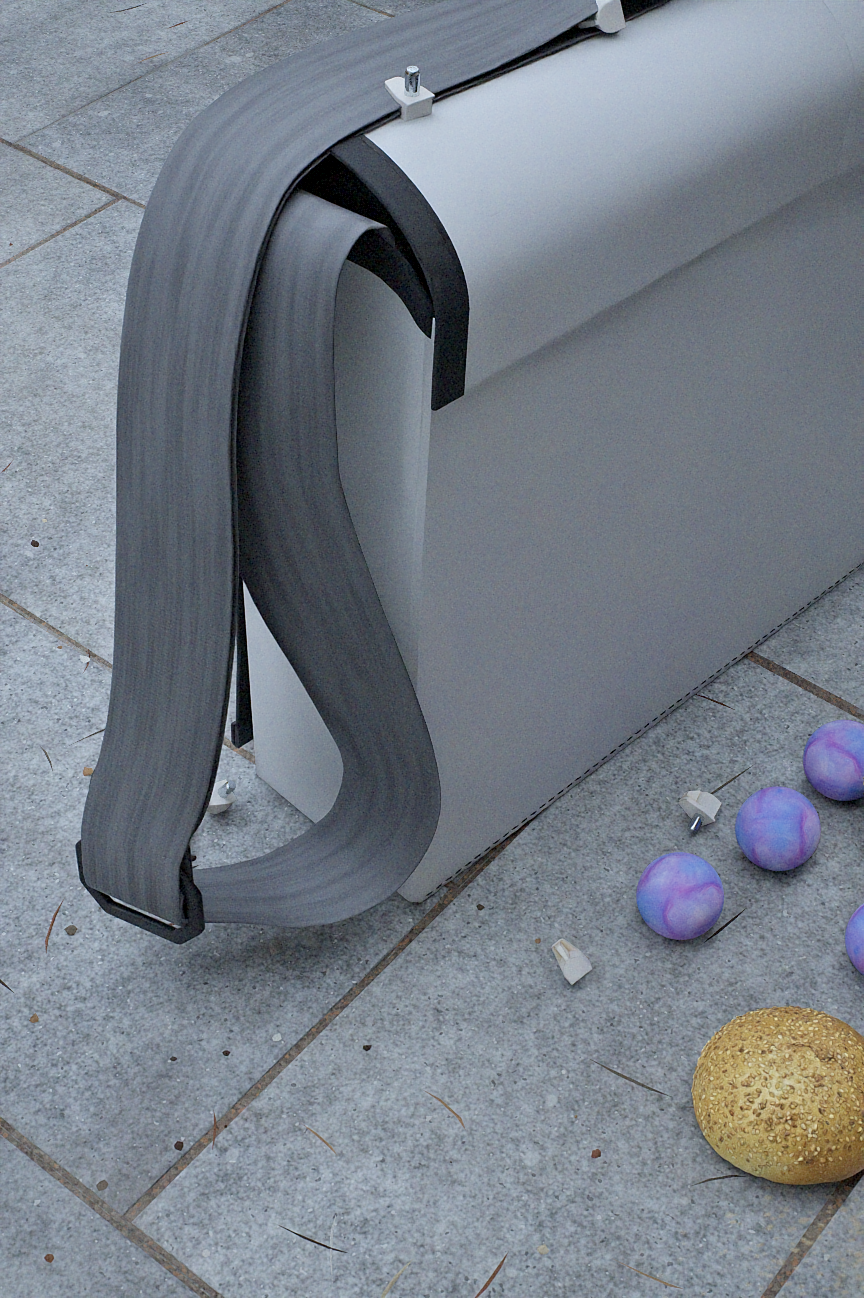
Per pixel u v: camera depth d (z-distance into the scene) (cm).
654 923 77.8
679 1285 68.4
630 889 81.2
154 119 126.5
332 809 77.4
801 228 73.1
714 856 82.6
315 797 80.3
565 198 61.4
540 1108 73.5
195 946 78.6
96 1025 75.8
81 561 95.2
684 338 71.0
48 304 111.1
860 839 83.4
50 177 121.1
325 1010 76.6
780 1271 68.9
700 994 77.4
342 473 65.5
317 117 59.3
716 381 74.5
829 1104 69.8
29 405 104.2
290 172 58.0
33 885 80.7
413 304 59.3
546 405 66.6
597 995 77.3
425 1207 70.4
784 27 67.8
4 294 111.7
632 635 81.1
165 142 124.4
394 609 68.4
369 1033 75.8
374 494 65.4
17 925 79.2
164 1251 69.1
